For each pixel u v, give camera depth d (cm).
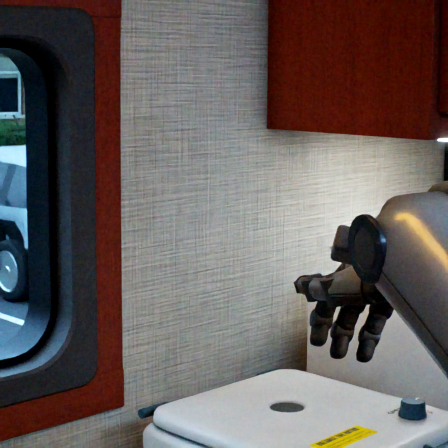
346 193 179.6
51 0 129.5
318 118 154.7
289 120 158.9
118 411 146.9
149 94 144.2
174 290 152.2
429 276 56.7
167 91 146.5
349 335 85.8
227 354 162.2
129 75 141.1
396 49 143.0
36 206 139.6
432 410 137.3
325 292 78.9
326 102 153.2
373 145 183.7
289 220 169.3
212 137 154.2
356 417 134.6
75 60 133.0
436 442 129.1
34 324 141.4
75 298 137.9
